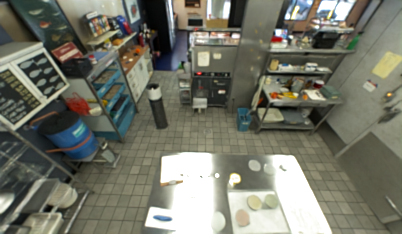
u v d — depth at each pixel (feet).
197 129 10.124
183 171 4.931
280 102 7.808
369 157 6.785
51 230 5.228
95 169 7.978
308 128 9.334
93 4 8.772
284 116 9.443
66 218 6.360
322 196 7.080
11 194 4.341
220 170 4.978
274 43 7.610
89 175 7.736
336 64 8.625
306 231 3.798
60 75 5.766
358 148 7.266
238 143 9.298
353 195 7.124
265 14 6.937
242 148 9.029
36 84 4.950
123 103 9.275
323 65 8.687
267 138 9.605
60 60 6.471
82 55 7.555
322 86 8.190
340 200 6.959
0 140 4.848
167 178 4.750
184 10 26.163
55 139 5.876
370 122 6.914
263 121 9.441
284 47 7.645
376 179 6.495
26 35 5.484
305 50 7.664
